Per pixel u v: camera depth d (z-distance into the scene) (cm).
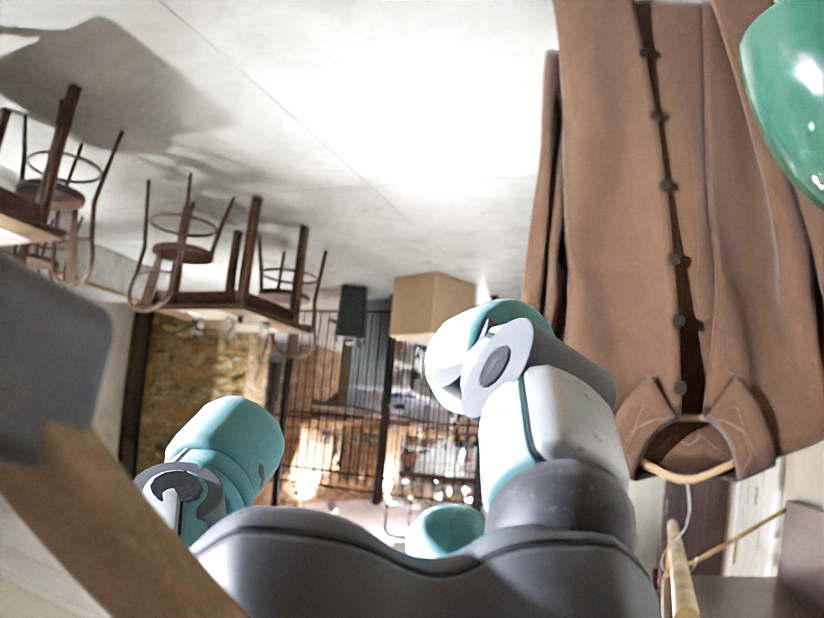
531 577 8.5
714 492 266.4
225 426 17.0
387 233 483.2
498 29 229.3
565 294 97.6
